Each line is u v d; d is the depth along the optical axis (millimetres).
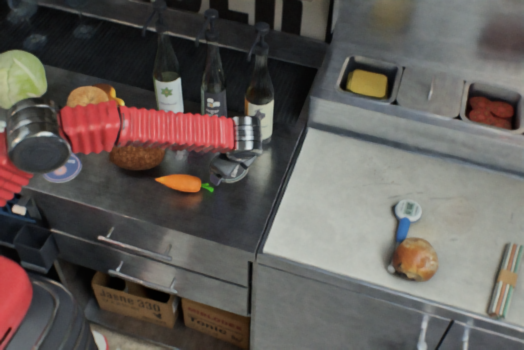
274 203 1526
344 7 1662
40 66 1662
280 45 1843
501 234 1467
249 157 1309
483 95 1678
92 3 1955
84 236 1674
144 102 1741
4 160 1089
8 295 1414
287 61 1872
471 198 1535
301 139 1666
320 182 1555
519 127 1559
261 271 1481
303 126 1697
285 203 1509
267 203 1523
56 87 1771
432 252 1355
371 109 1585
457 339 1429
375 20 1666
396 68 1696
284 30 1816
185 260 1597
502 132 1544
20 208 1626
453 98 1610
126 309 2129
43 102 1106
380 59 1708
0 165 1093
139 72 1814
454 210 1509
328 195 1529
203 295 1708
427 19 1607
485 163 1592
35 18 1967
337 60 1707
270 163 1607
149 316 2119
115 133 1120
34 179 1552
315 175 1569
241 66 1848
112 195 1526
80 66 1829
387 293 1380
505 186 1562
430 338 1463
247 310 1697
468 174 1585
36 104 1097
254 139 1256
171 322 2112
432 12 1582
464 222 1487
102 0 1933
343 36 1749
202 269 1603
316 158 1606
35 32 1926
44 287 1612
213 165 1381
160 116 1172
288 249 1424
